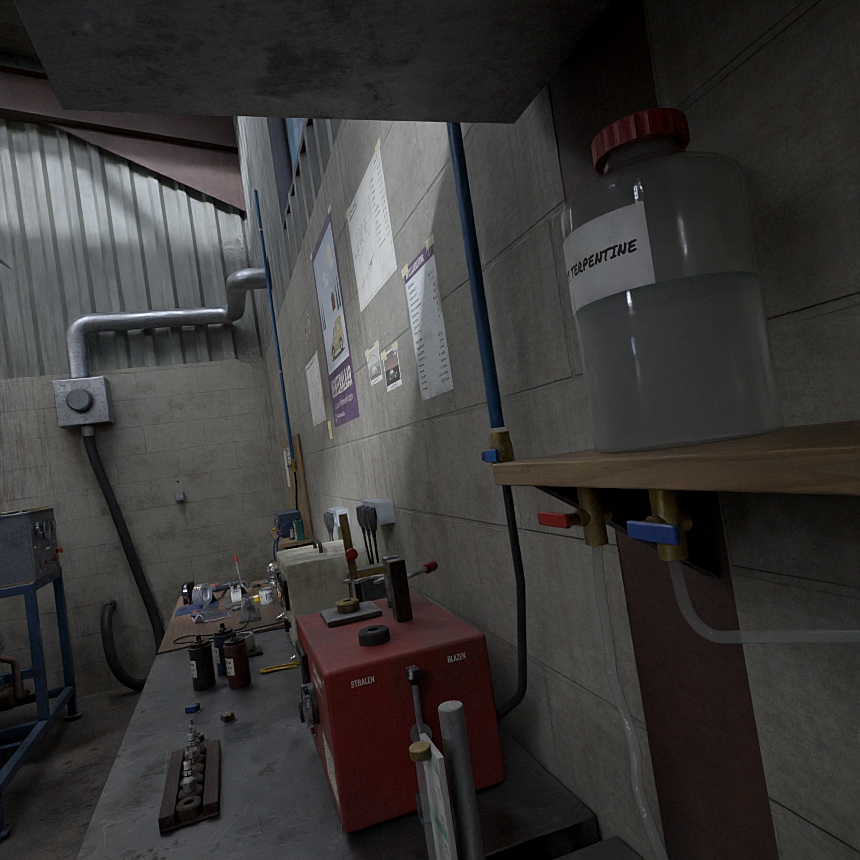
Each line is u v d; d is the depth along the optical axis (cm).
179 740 137.7
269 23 58.9
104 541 485.7
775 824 59.4
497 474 59.1
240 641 166.8
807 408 50.3
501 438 96.3
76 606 477.0
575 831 89.2
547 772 103.1
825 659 51.8
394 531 183.8
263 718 142.7
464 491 125.1
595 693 87.0
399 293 149.5
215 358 522.7
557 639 95.6
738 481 31.5
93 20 55.7
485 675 100.5
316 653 103.8
